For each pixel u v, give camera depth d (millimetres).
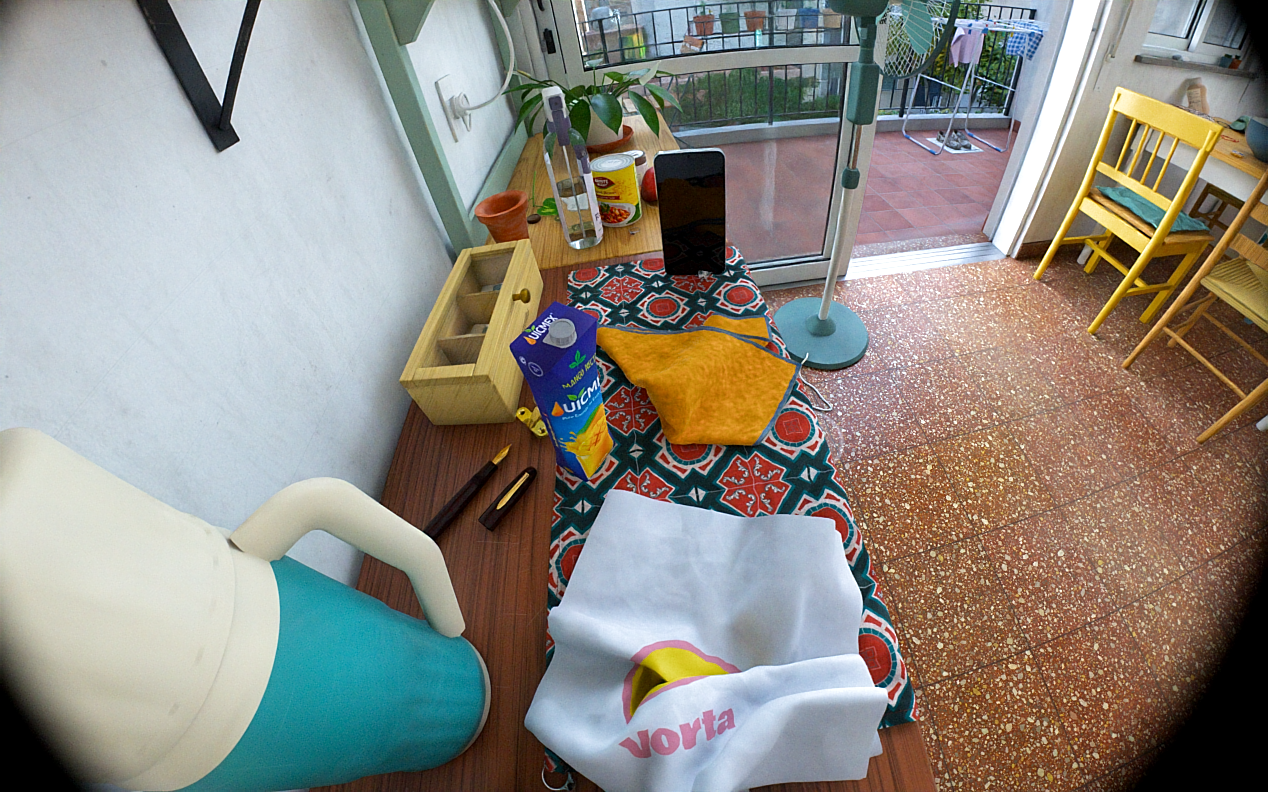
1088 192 1135
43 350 121
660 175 440
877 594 233
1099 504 779
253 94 266
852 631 217
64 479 64
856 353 1347
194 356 210
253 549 118
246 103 259
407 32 417
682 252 504
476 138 822
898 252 1746
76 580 55
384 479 395
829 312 1499
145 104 176
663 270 545
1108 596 622
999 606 709
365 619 152
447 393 375
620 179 633
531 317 497
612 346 437
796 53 1097
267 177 285
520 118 819
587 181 580
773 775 157
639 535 296
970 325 1354
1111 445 876
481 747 202
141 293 177
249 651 90
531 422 384
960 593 762
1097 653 553
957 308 1429
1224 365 890
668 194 454
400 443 404
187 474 191
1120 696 474
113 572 65
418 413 432
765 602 228
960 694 610
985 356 1239
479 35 892
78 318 140
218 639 83
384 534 174
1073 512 793
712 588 259
